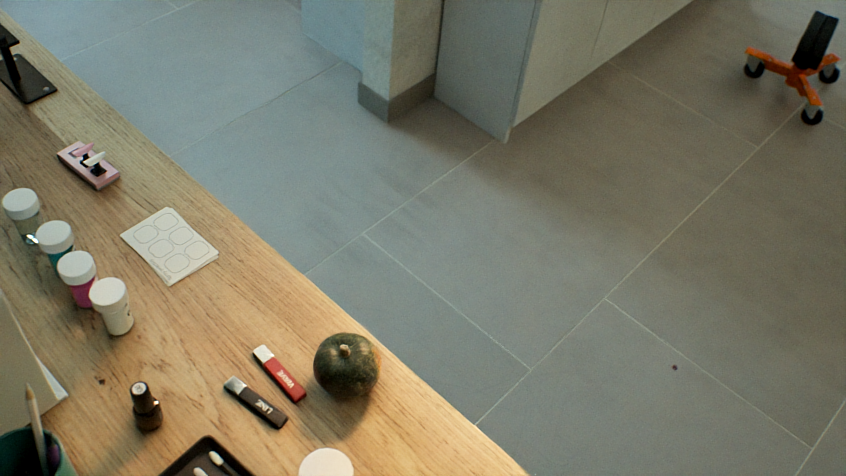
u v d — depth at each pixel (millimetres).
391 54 2389
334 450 803
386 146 2507
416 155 2491
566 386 1985
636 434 1913
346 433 820
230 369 858
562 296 2170
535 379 1991
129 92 2579
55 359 849
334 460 797
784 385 2038
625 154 2571
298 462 795
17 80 1128
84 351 859
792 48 3042
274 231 2242
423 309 2105
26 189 917
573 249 2285
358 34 2639
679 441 1910
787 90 2864
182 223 984
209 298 917
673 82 2843
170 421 813
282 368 856
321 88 2668
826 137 2707
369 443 815
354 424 827
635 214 2397
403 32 2370
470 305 2126
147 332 880
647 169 2532
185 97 2584
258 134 2497
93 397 824
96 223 977
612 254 2285
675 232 2361
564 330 2097
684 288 2223
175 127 2488
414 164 2464
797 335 2146
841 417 1989
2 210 978
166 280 927
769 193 2503
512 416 1918
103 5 2877
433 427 832
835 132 2728
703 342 2106
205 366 858
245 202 2305
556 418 1924
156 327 886
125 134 1083
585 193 2439
